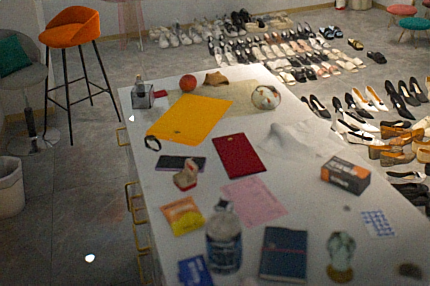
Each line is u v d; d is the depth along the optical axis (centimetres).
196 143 160.2
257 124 170.3
